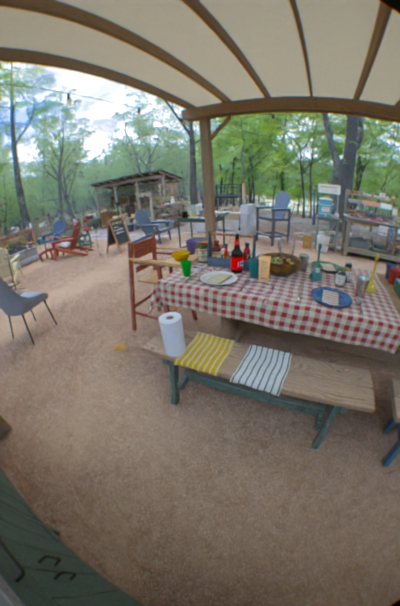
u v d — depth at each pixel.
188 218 3.993
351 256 4.441
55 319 2.728
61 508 0.846
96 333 2.404
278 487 0.953
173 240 6.184
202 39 1.129
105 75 1.511
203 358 1.306
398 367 1.537
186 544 0.728
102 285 3.628
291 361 1.216
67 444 1.237
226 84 2.101
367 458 0.958
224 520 0.831
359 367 1.644
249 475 1.046
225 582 0.535
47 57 0.966
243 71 1.735
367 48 0.764
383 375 1.504
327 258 4.298
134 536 0.760
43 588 0.197
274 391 1.059
